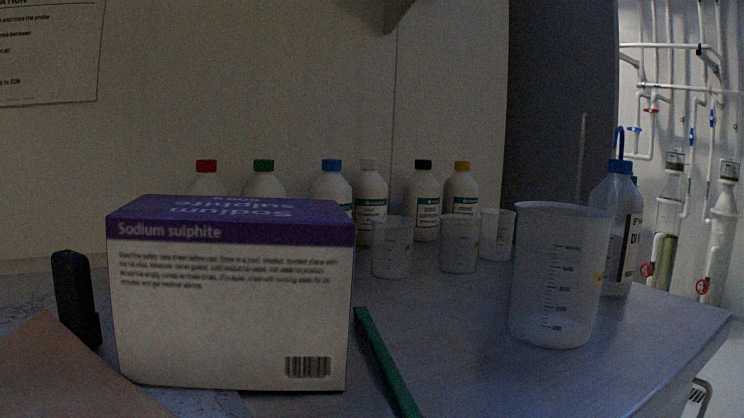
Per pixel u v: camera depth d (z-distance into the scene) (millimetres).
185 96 643
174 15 605
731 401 1616
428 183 767
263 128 719
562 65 992
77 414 238
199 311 291
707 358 402
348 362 366
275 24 692
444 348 397
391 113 838
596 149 964
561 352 386
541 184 1075
